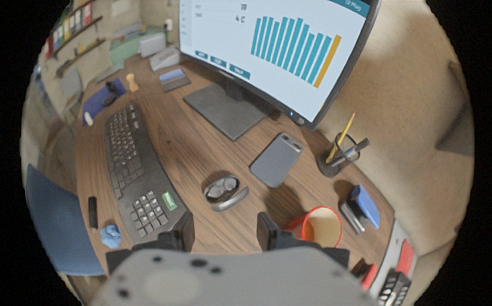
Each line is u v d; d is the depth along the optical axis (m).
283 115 0.454
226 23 0.239
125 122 0.319
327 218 0.213
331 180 0.341
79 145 0.255
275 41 0.210
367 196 0.261
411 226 0.228
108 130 0.293
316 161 0.369
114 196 0.212
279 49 0.217
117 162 0.251
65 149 0.775
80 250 0.136
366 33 0.104
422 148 0.172
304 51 0.191
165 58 0.537
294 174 0.337
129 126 0.317
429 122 0.133
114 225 0.181
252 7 0.183
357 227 0.252
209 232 0.237
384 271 0.177
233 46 0.273
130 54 0.667
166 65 0.549
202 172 0.305
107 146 0.266
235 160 0.335
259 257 0.054
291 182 0.323
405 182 0.246
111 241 0.148
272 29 0.197
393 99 0.209
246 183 0.307
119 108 0.374
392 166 0.278
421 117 0.153
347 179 0.349
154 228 0.204
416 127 0.176
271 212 0.277
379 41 0.161
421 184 0.189
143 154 0.285
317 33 0.156
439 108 0.088
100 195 0.210
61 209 0.146
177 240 0.078
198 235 0.229
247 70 0.294
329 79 0.193
